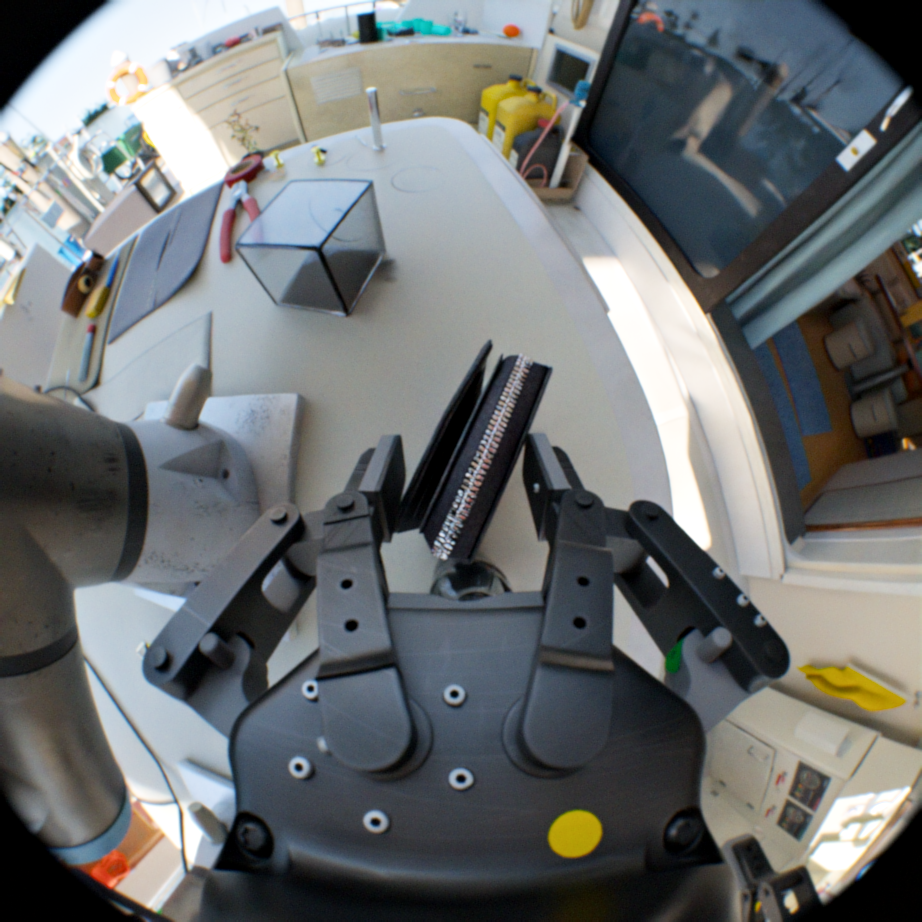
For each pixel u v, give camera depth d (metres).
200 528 0.129
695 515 0.956
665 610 0.061
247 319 0.218
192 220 0.240
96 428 0.075
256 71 0.602
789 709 0.501
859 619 0.375
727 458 0.923
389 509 0.097
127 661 0.148
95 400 0.190
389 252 0.238
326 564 0.056
